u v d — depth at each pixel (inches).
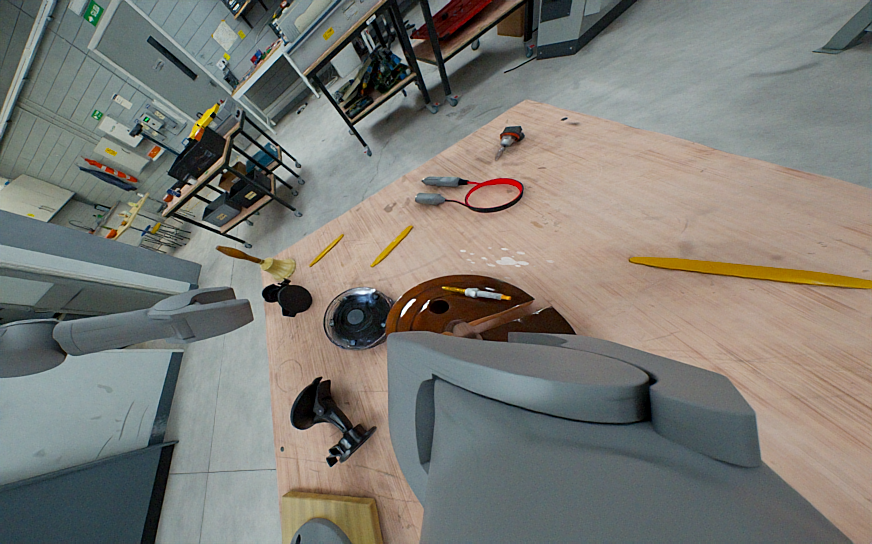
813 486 5.71
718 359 7.23
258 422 56.49
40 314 104.53
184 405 75.89
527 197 12.73
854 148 27.26
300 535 10.25
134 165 175.13
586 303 9.48
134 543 53.80
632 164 10.77
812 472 5.79
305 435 13.52
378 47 115.44
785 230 7.63
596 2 45.49
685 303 8.08
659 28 46.39
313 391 12.25
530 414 2.06
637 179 10.41
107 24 115.30
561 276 10.33
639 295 8.77
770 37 36.17
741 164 8.86
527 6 53.21
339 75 140.69
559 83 53.32
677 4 46.60
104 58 125.30
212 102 152.51
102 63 127.17
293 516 11.27
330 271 18.66
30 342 10.20
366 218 19.18
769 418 6.38
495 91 63.24
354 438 10.37
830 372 6.22
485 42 75.71
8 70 122.99
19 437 54.90
